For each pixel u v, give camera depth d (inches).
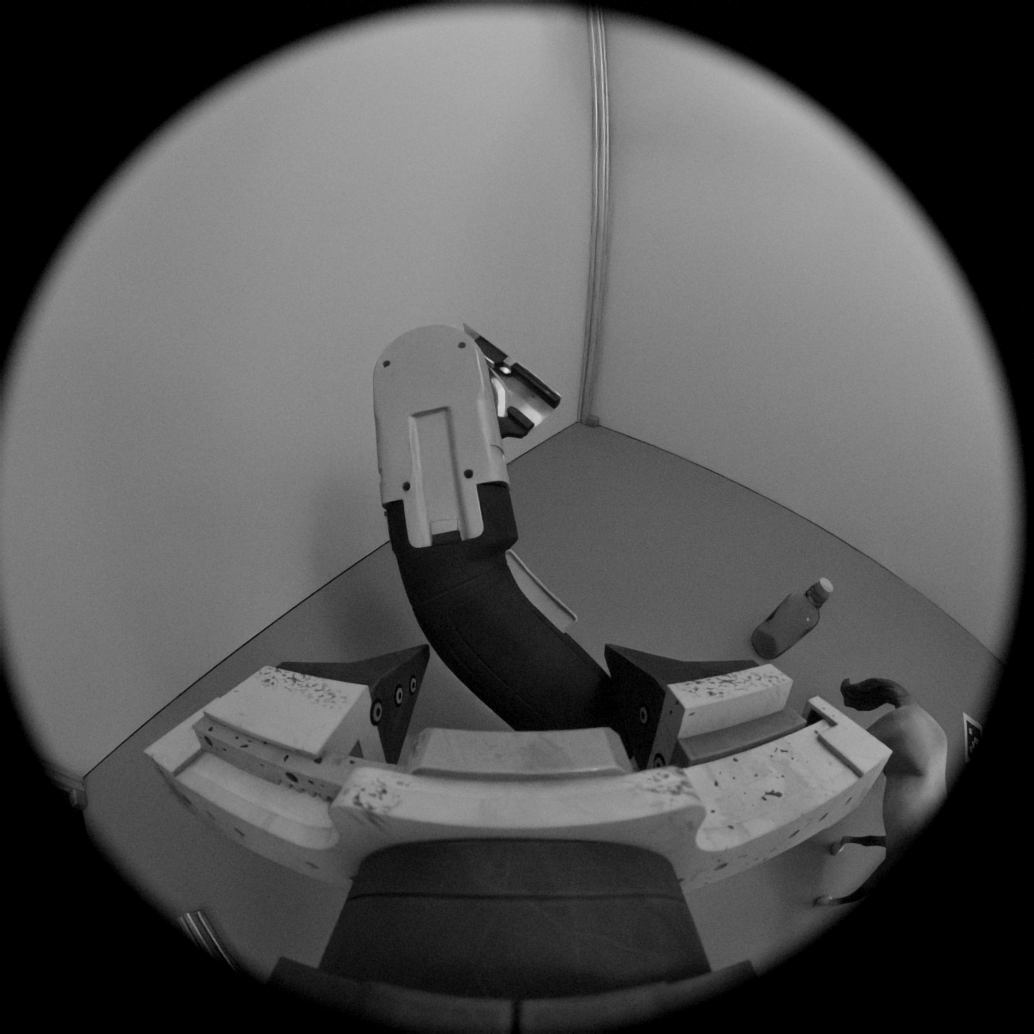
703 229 10.45
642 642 10.24
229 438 7.08
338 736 2.17
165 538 6.31
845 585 10.77
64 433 2.80
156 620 6.51
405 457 4.79
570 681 4.25
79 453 3.35
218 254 4.26
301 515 10.21
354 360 9.16
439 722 8.45
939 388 5.15
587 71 5.77
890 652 7.41
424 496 4.78
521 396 6.60
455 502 4.75
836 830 3.47
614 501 16.10
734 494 16.53
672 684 2.75
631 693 3.70
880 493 10.18
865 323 7.20
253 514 8.67
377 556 13.58
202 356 5.41
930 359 5.00
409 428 4.87
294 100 2.41
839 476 12.00
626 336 17.56
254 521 8.78
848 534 12.68
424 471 4.84
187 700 7.58
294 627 10.71
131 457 4.76
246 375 6.69
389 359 5.07
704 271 11.97
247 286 5.39
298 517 10.14
